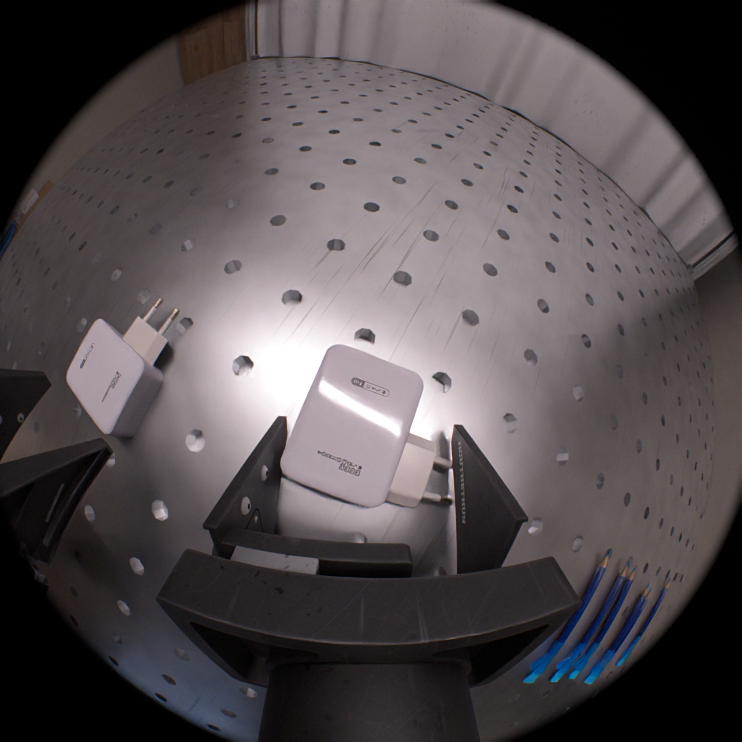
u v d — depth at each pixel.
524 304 0.189
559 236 0.225
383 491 0.119
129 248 0.165
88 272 0.155
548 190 0.253
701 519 0.157
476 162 0.243
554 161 0.295
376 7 0.206
